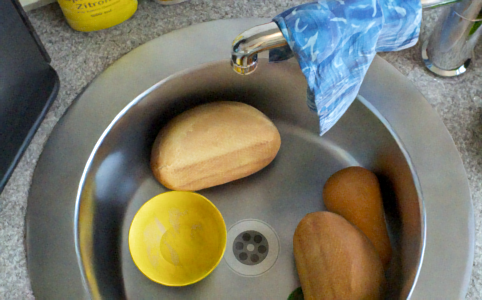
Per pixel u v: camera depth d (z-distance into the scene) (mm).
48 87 764
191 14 809
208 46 792
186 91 822
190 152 810
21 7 666
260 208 882
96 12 768
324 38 625
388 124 758
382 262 829
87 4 751
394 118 759
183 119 820
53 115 773
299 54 638
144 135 847
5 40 662
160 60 788
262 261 860
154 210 857
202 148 813
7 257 722
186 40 795
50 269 714
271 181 893
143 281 855
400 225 818
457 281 700
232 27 799
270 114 904
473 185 736
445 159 743
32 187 743
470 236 715
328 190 834
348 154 891
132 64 787
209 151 816
